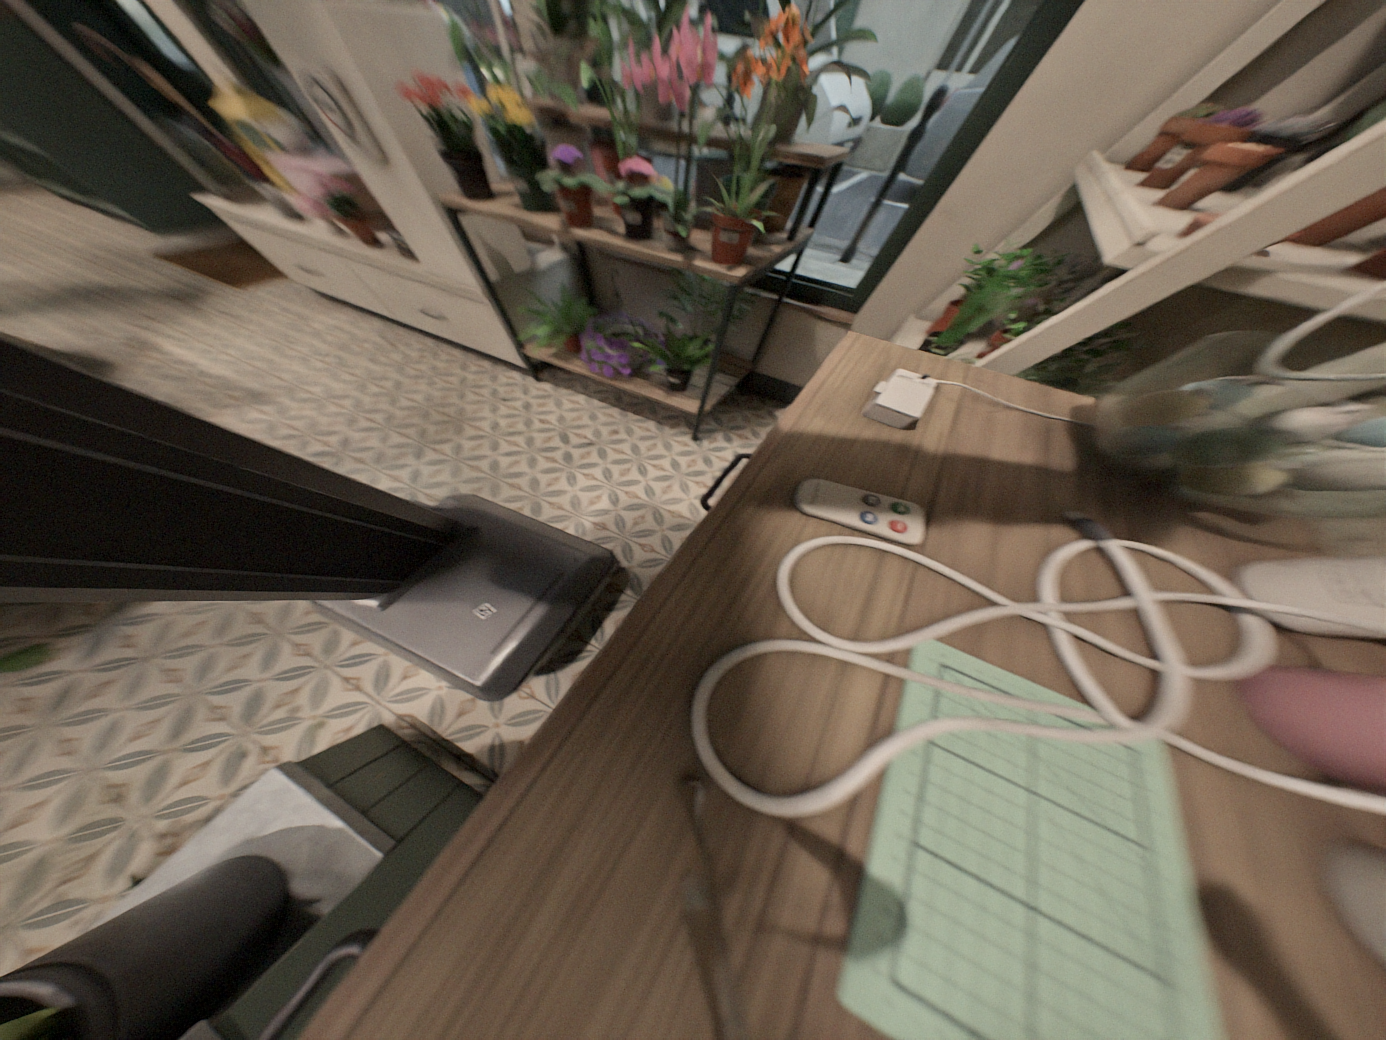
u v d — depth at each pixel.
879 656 0.170
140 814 0.605
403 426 1.210
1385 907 0.121
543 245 1.270
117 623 0.780
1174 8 0.448
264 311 1.580
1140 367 0.505
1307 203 0.207
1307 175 0.200
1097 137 0.558
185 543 0.327
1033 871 0.126
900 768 0.142
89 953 0.319
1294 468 0.198
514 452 1.174
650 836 0.126
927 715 0.154
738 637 0.170
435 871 0.117
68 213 2.056
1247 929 0.123
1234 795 0.146
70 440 0.240
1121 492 0.252
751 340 1.238
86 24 1.401
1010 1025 0.105
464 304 1.134
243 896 0.406
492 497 1.058
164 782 0.631
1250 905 0.126
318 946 0.355
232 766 0.651
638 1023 0.102
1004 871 0.125
